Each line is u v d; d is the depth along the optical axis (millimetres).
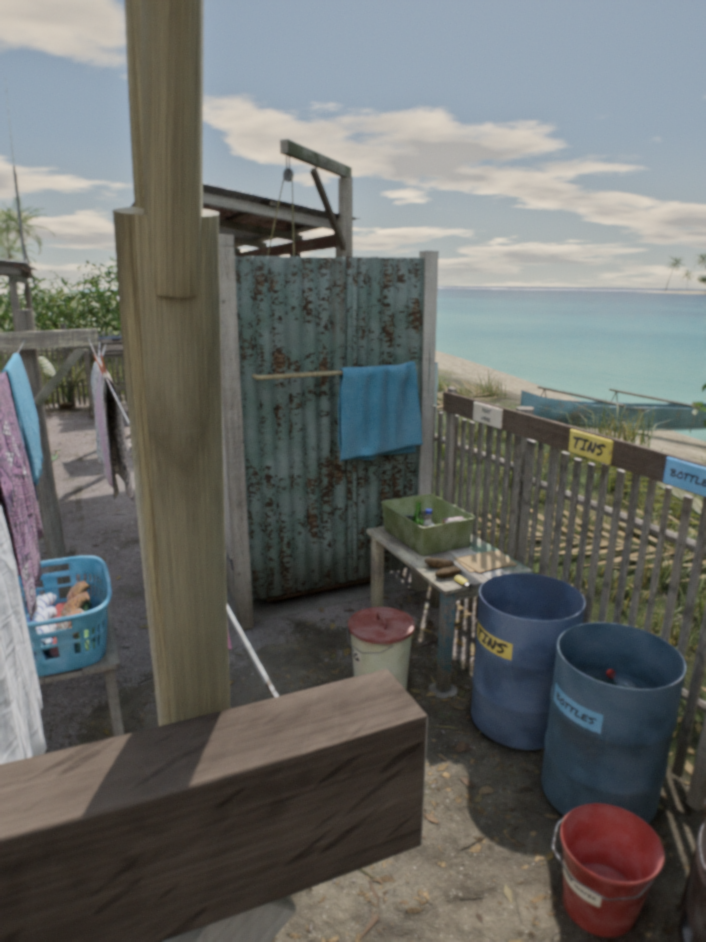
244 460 3211
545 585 2726
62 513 5245
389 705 267
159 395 197
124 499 5591
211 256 187
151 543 225
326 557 3566
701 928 1516
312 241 4828
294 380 3218
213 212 191
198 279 184
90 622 2360
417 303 3375
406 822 272
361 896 1914
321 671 3088
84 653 2393
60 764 232
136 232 176
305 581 3541
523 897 1902
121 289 189
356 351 3303
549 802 2272
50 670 2359
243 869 241
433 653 3236
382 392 3288
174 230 172
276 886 251
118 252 184
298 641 3352
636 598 2450
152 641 252
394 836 271
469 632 3430
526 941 1763
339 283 3171
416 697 2886
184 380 196
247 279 2980
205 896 237
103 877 217
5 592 924
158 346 190
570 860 1760
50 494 2874
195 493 216
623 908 1704
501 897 1904
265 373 3142
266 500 3333
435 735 2636
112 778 225
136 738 247
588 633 2341
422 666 3125
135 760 234
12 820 206
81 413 9421
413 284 3348
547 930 1793
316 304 3158
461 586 2766
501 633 2433
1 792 217
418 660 3176
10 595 1059
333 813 253
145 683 2986
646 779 2046
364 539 3631
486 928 1805
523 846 2087
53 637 2508
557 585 2688
